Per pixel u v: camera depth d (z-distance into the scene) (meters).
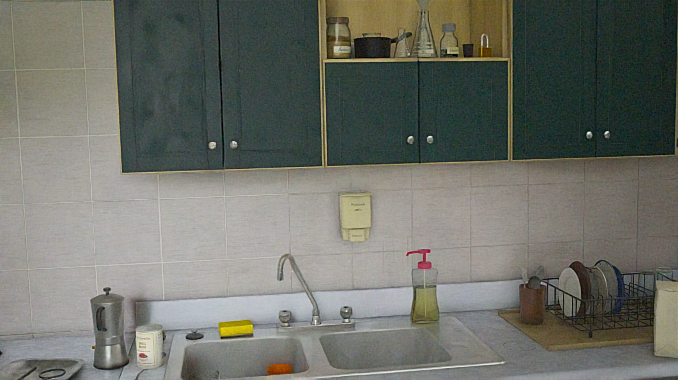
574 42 2.213
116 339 2.056
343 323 2.384
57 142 2.318
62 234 2.348
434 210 2.533
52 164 2.322
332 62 2.107
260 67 2.076
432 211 2.532
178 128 2.057
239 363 2.296
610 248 2.651
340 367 2.345
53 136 2.315
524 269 2.442
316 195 2.464
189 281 2.426
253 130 2.090
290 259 2.247
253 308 2.450
